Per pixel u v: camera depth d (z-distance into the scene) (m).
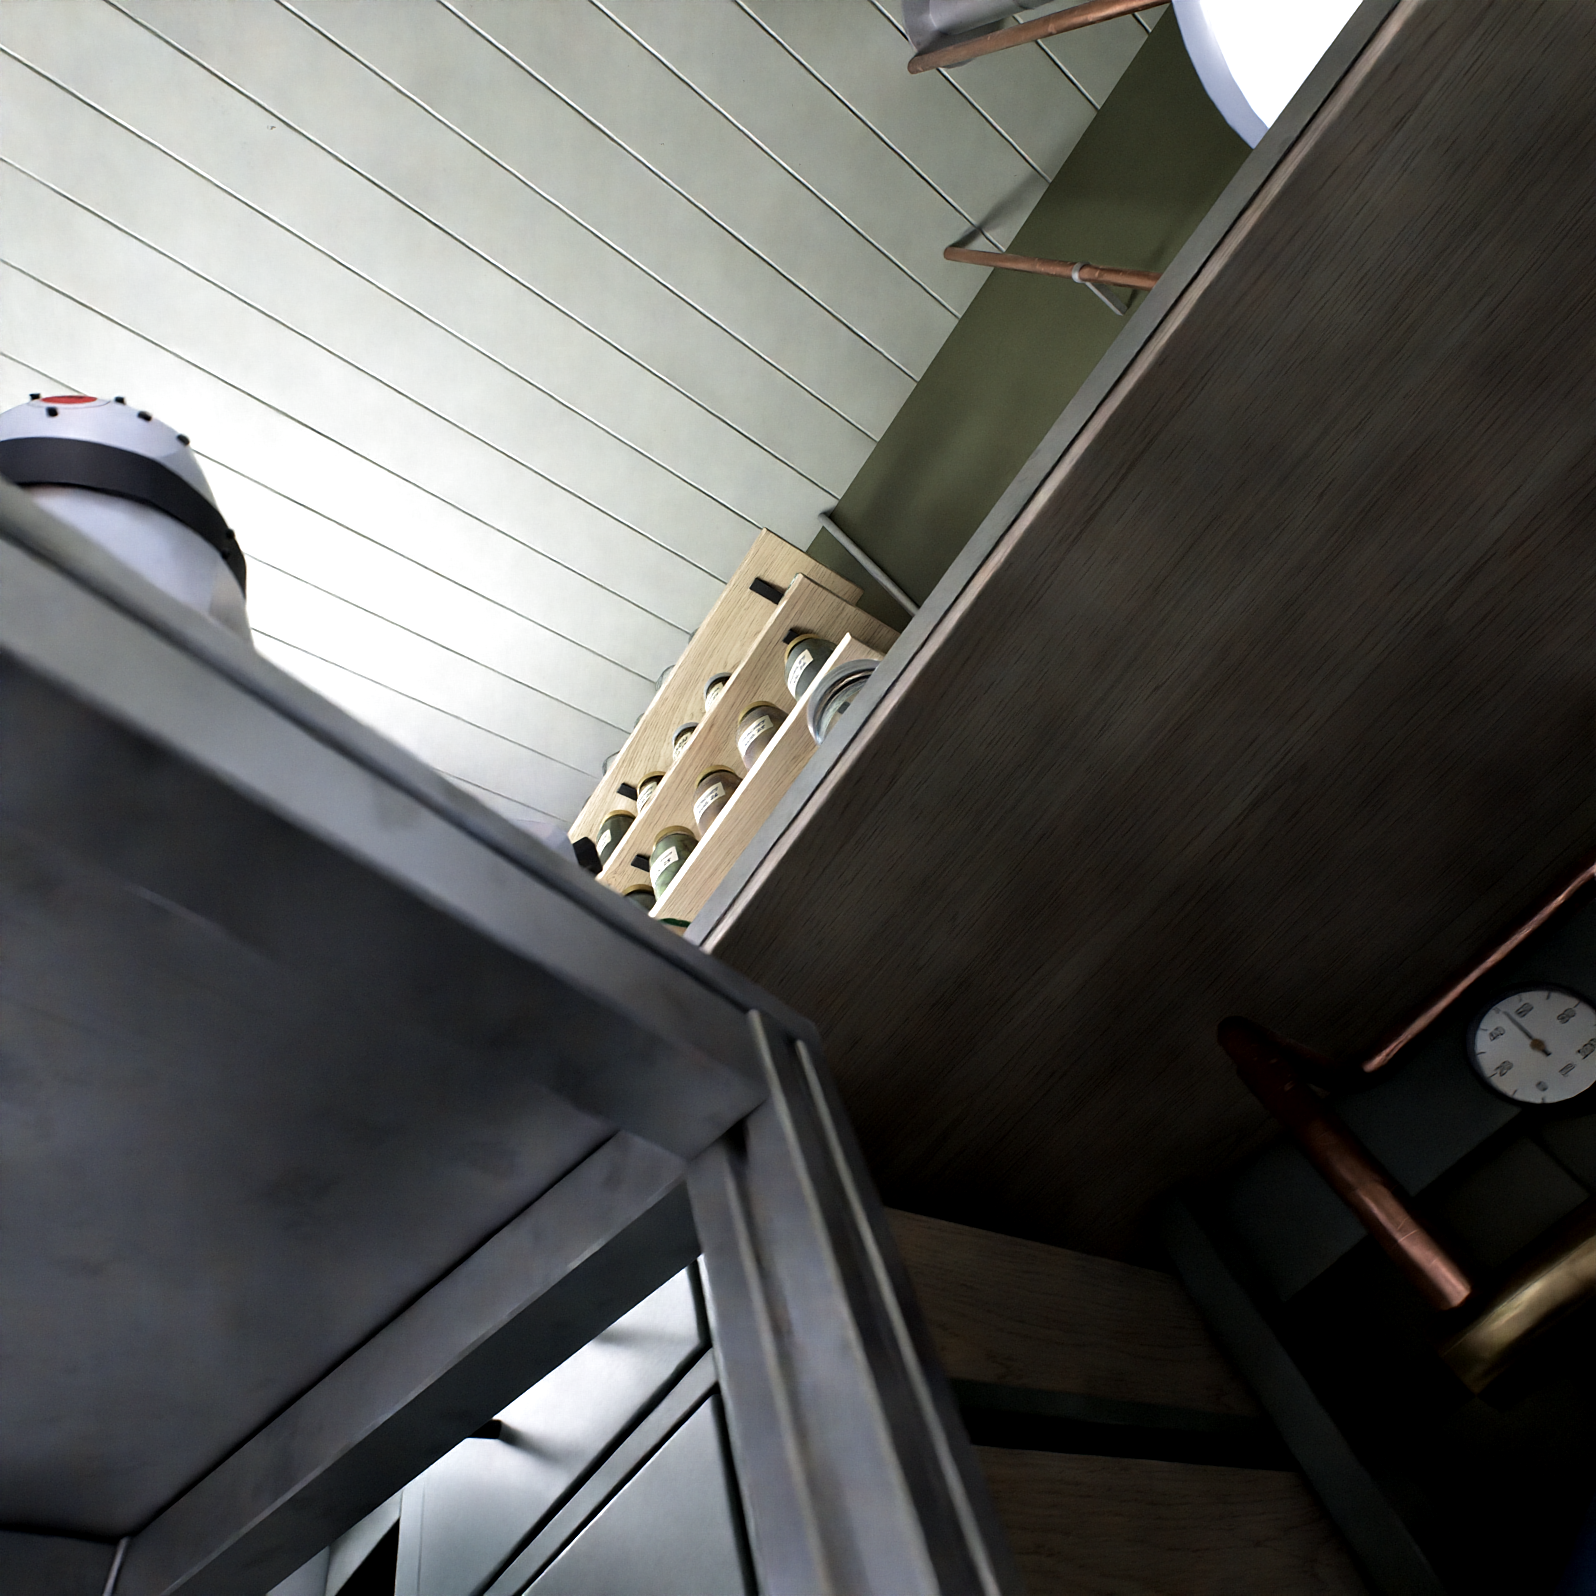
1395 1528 0.569
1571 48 0.373
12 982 0.250
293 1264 0.332
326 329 1.609
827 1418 0.220
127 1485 0.376
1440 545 0.485
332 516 1.762
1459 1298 0.440
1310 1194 0.719
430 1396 0.328
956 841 0.512
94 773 0.189
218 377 1.611
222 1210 0.311
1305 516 0.457
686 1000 0.289
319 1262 0.335
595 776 2.182
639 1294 0.325
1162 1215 0.758
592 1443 0.476
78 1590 0.371
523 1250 0.329
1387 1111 0.699
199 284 1.537
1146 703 0.493
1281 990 0.652
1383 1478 0.596
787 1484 0.217
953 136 1.680
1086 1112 0.673
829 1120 0.303
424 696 1.984
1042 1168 0.697
